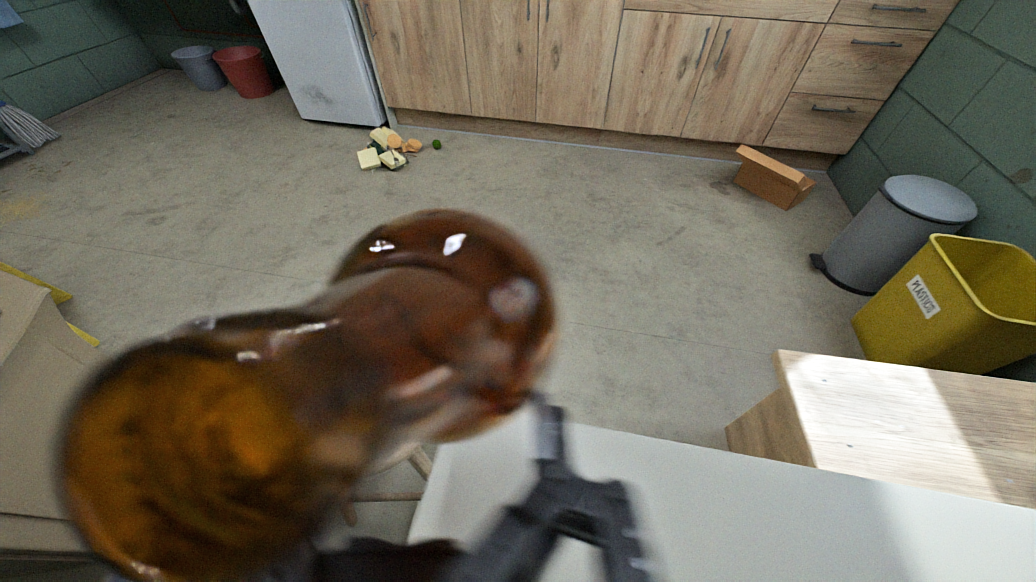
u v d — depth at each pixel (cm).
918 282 117.9
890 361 124.2
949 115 146.7
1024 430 73.4
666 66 184.6
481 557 8.9
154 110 252.0
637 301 150.8
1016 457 70.0
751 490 39.2
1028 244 114.6
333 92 221.6
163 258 161.7
